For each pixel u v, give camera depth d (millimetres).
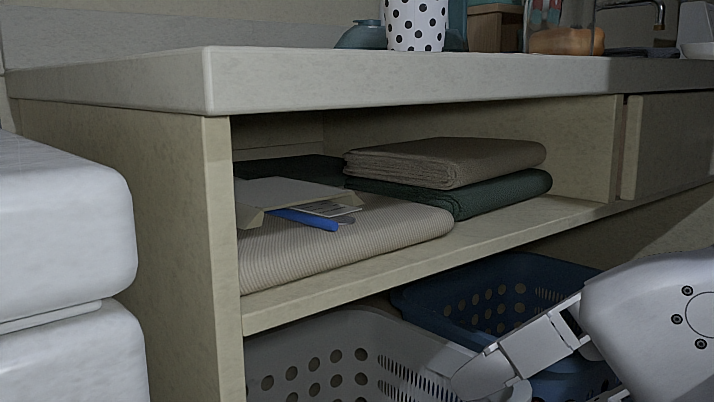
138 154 399
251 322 351
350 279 407
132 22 799
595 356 381
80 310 233
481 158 581
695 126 717
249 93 293
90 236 216
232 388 349
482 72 412
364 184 623
